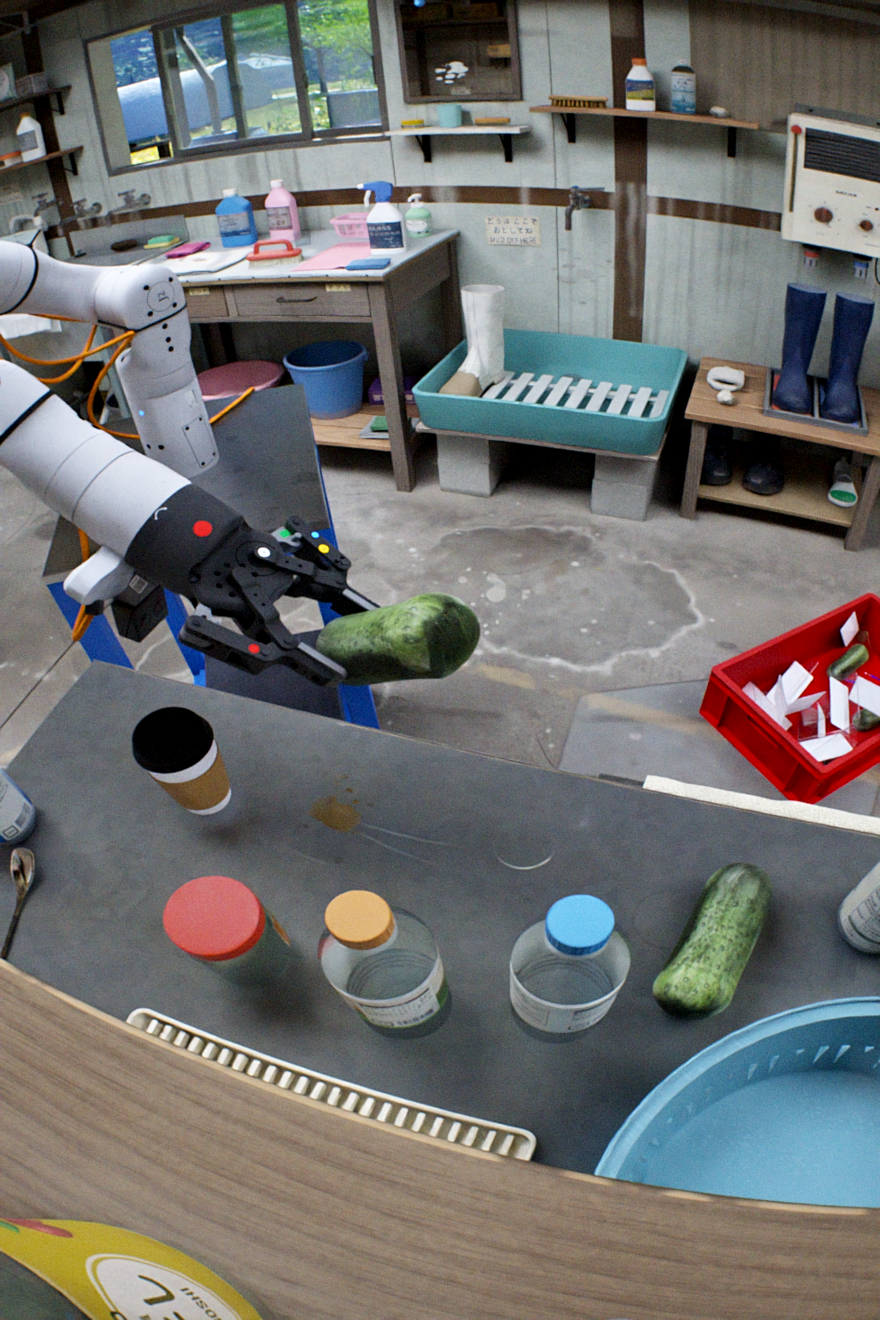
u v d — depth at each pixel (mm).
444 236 2029
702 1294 109
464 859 626
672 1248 120
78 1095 150
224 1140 144
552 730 1718
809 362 1928
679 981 491
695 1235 121
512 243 2091
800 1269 110
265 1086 155
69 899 607
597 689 1792
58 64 1747
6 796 611
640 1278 115
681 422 2436
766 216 1753
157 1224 126
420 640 455
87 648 981
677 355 2200
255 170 2071
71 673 1927
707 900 544
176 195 2210
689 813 642
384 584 2088
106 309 787
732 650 1852
